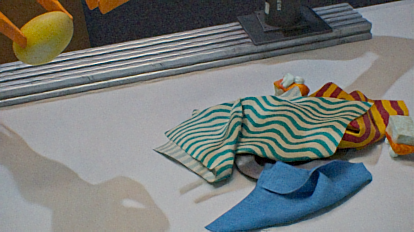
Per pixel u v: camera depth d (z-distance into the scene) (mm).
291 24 1097
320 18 1122
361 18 1115
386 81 964
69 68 1081
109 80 1058
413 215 688
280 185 744
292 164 800
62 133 944
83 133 936
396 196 720
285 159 793
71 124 965
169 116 950
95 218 752
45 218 764
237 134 821
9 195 816
